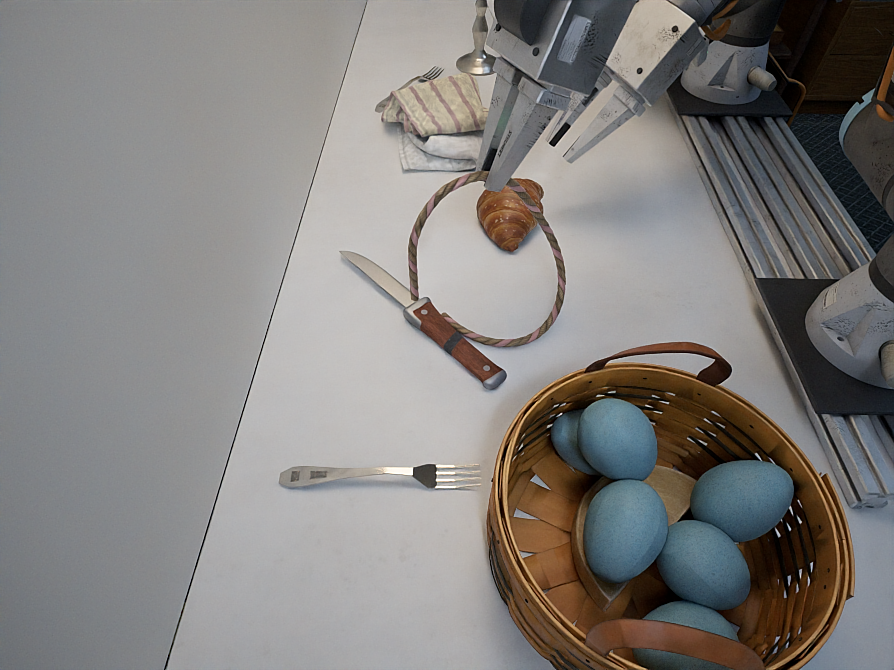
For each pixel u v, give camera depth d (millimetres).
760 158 813
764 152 821
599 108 957
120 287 353
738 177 832
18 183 270
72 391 311
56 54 293
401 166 840
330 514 496
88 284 323
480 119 818
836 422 527
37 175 282
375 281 668
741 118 882
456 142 814
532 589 361
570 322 645
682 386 475
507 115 499
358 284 680
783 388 589
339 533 486
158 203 396
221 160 500
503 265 704
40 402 287
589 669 366
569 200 792
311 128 802
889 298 510
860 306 532
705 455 519
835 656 429
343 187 805
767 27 829
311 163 806
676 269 703
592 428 429
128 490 367
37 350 284
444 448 539
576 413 494
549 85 446
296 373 594
